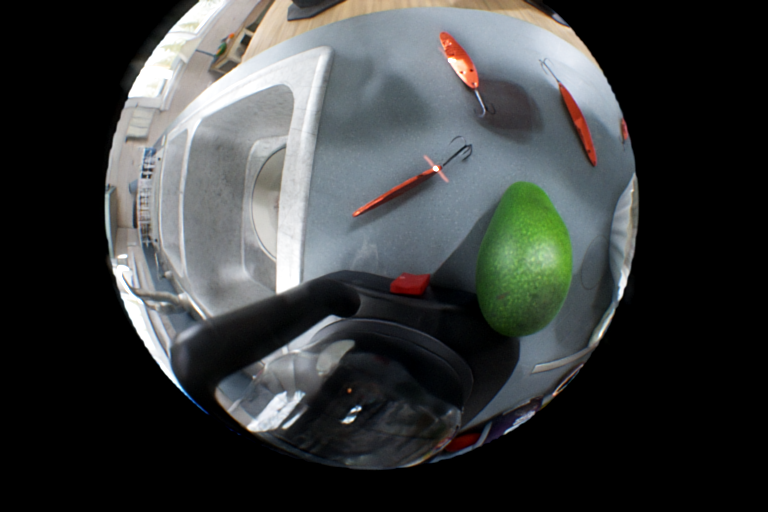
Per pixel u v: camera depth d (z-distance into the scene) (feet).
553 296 0.214
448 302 0.409
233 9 3.565
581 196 0.371
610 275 0.269
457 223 0.520
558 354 0.331
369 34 0.624
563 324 0.356
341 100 0.656
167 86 3.087
